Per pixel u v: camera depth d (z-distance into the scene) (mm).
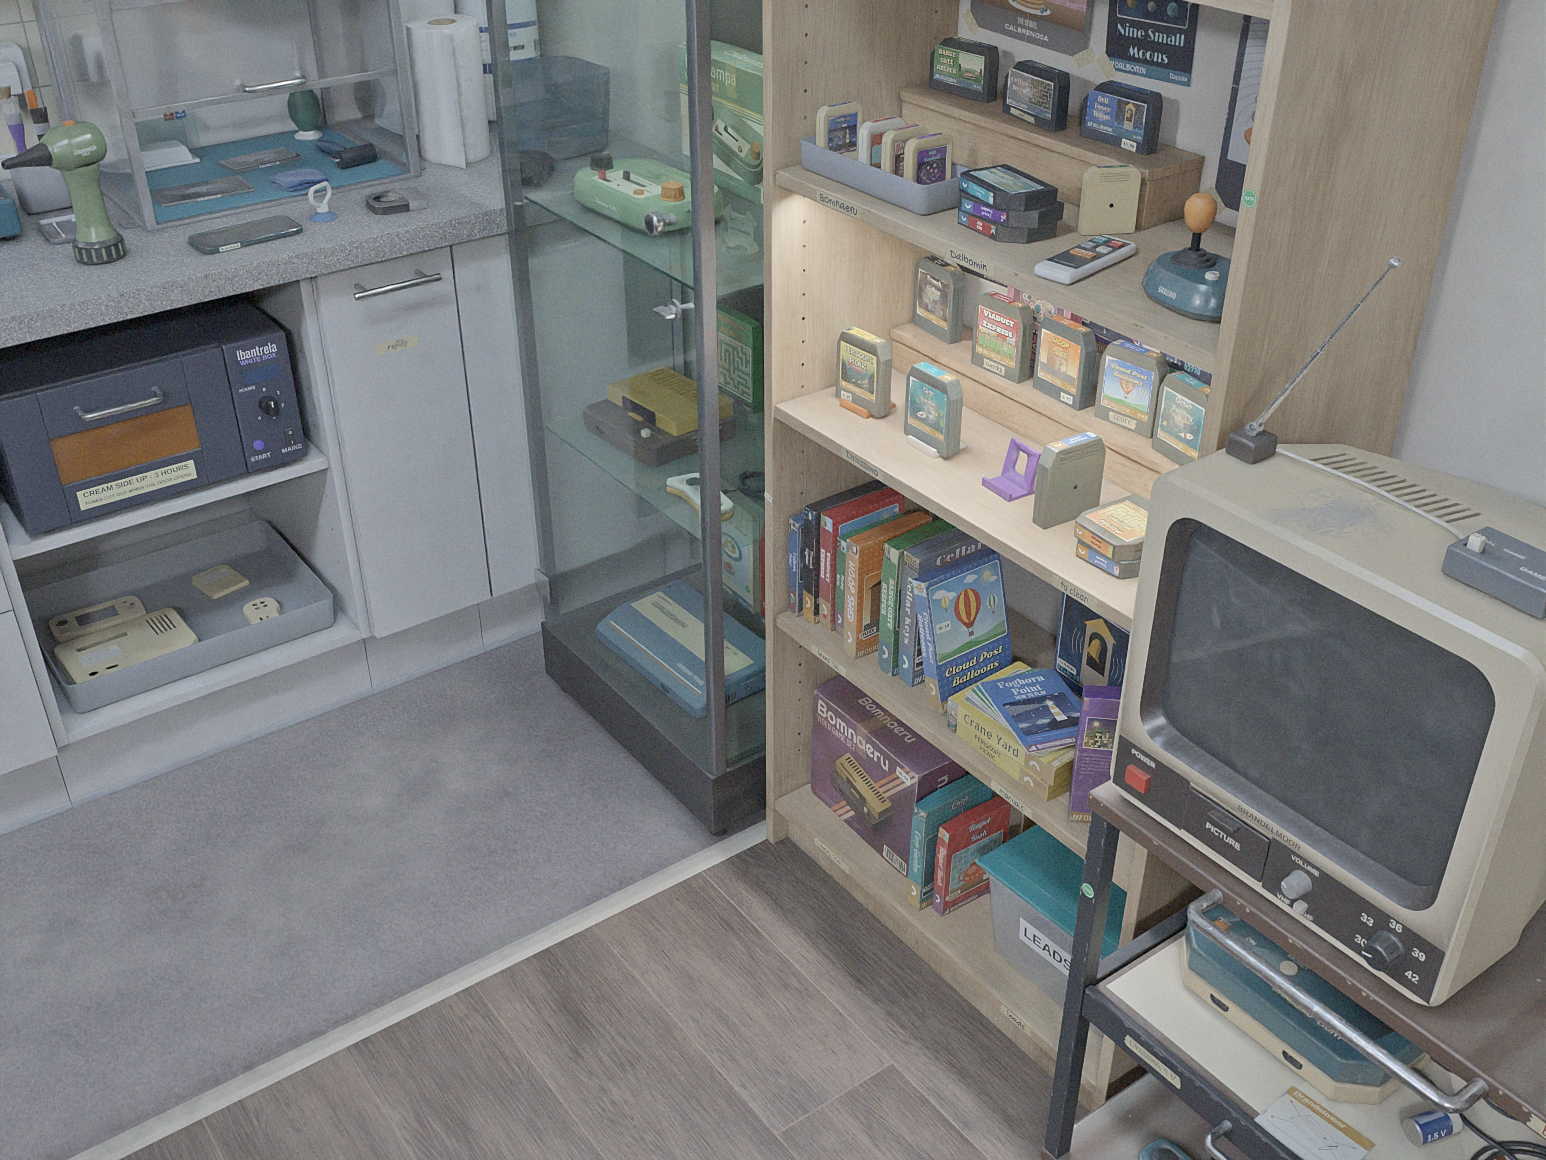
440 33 2437
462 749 2625
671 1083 2033
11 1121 1984
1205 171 1689
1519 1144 1436
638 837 2437
